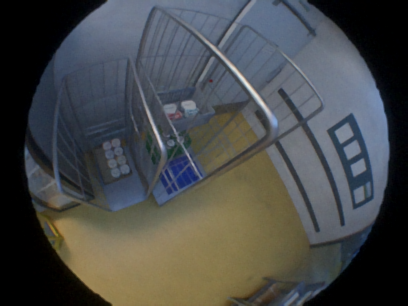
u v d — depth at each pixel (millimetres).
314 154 2057
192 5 648
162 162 552
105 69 818
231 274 1560
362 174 1313
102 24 434
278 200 2440
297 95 1989
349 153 1505
